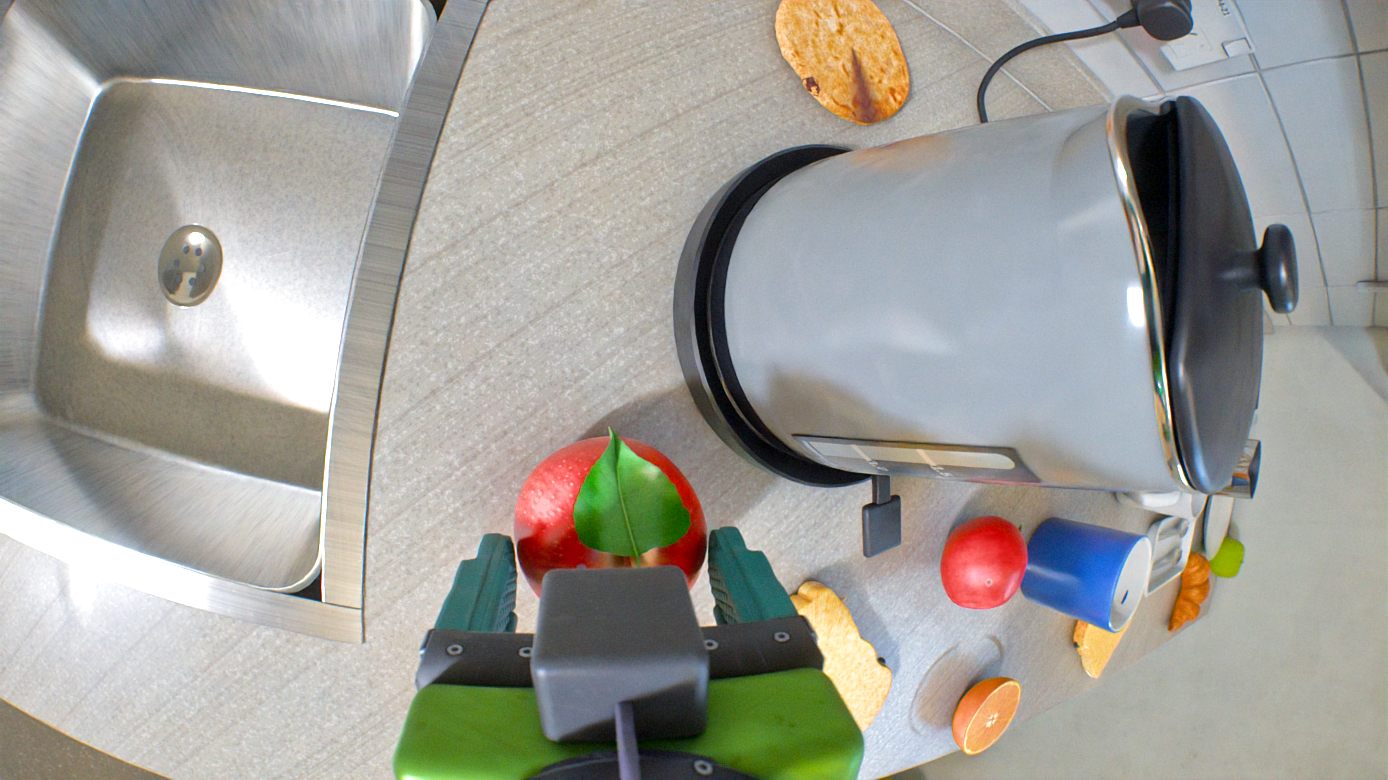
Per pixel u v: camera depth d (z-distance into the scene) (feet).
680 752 0.291
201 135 0.907
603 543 0.639
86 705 0.450
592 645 0.306
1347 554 1.649
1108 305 0.359
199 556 0.629
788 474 0.925
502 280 0.804
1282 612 1.991
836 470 0.984
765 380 0.779
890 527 0.947
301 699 0.665
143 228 0.856
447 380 0.776
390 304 0.731
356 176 1.093
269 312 1.024
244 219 0.982
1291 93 0.807
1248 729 1.896
